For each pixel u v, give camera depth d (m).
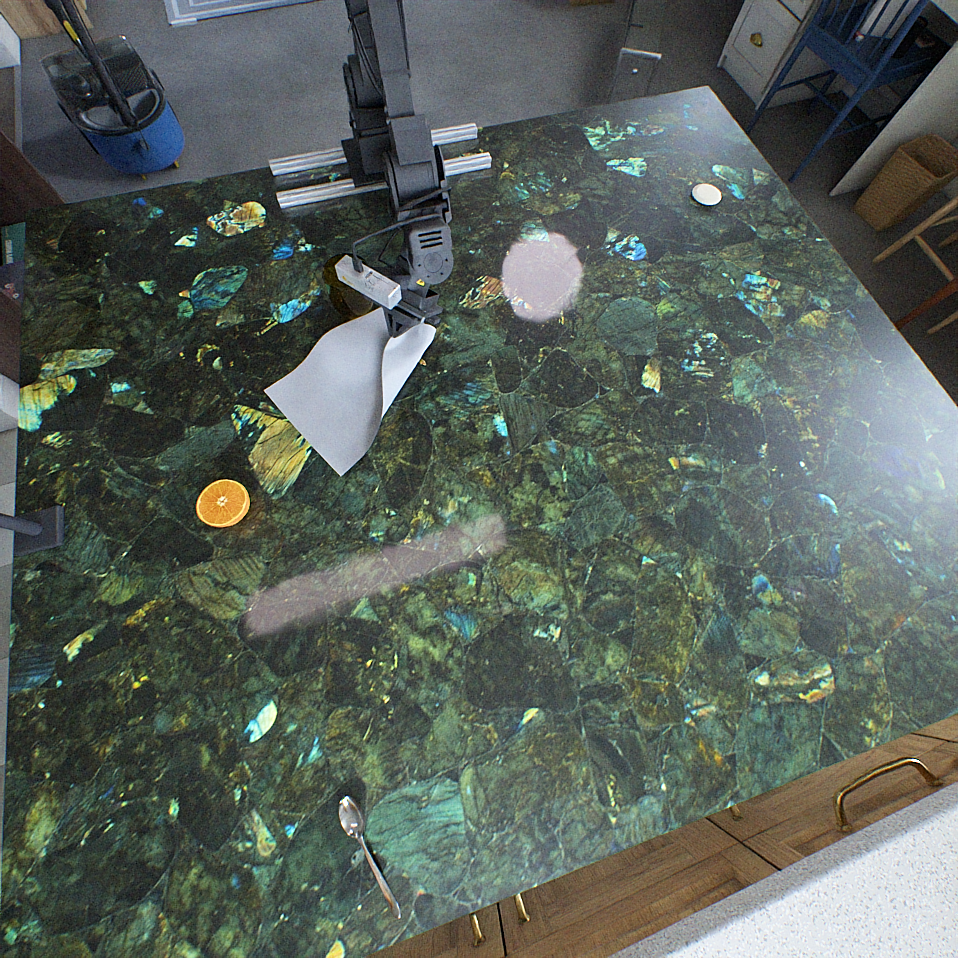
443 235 0.580
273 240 0.864
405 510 0.681
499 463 0.711
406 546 0.662
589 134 0.991
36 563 0.642
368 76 0.730
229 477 0.693
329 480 0.695
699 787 0.563
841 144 2.333
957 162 1.924
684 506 0.693
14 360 1.591
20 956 0.493
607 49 2.579
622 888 0.666
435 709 0.587
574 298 0.830
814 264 0.872
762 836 0.664
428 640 0.617
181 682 0.592
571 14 2.695
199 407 0.734
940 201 2.201
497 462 0.712
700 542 0.673
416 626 0.623
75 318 0.790
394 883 0.523
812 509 0.696
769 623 0.635
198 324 0.792
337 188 0.889
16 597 0.625
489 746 0.574
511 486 0.698
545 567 0.655
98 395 0.738
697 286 0.847
